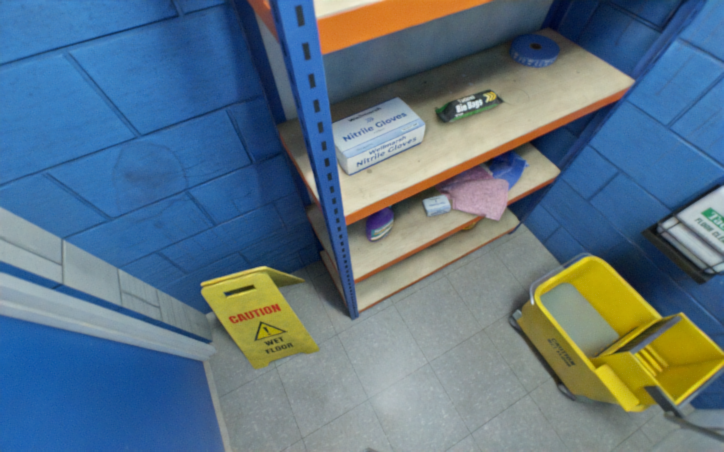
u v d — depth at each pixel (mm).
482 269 1587
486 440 1224
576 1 1012
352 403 1303
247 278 953
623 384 978
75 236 813
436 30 847
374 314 1488
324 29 342
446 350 1398
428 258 1518
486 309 1484
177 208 906
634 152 1052
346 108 862
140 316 1000
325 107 424
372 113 753
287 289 1562
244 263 1314
